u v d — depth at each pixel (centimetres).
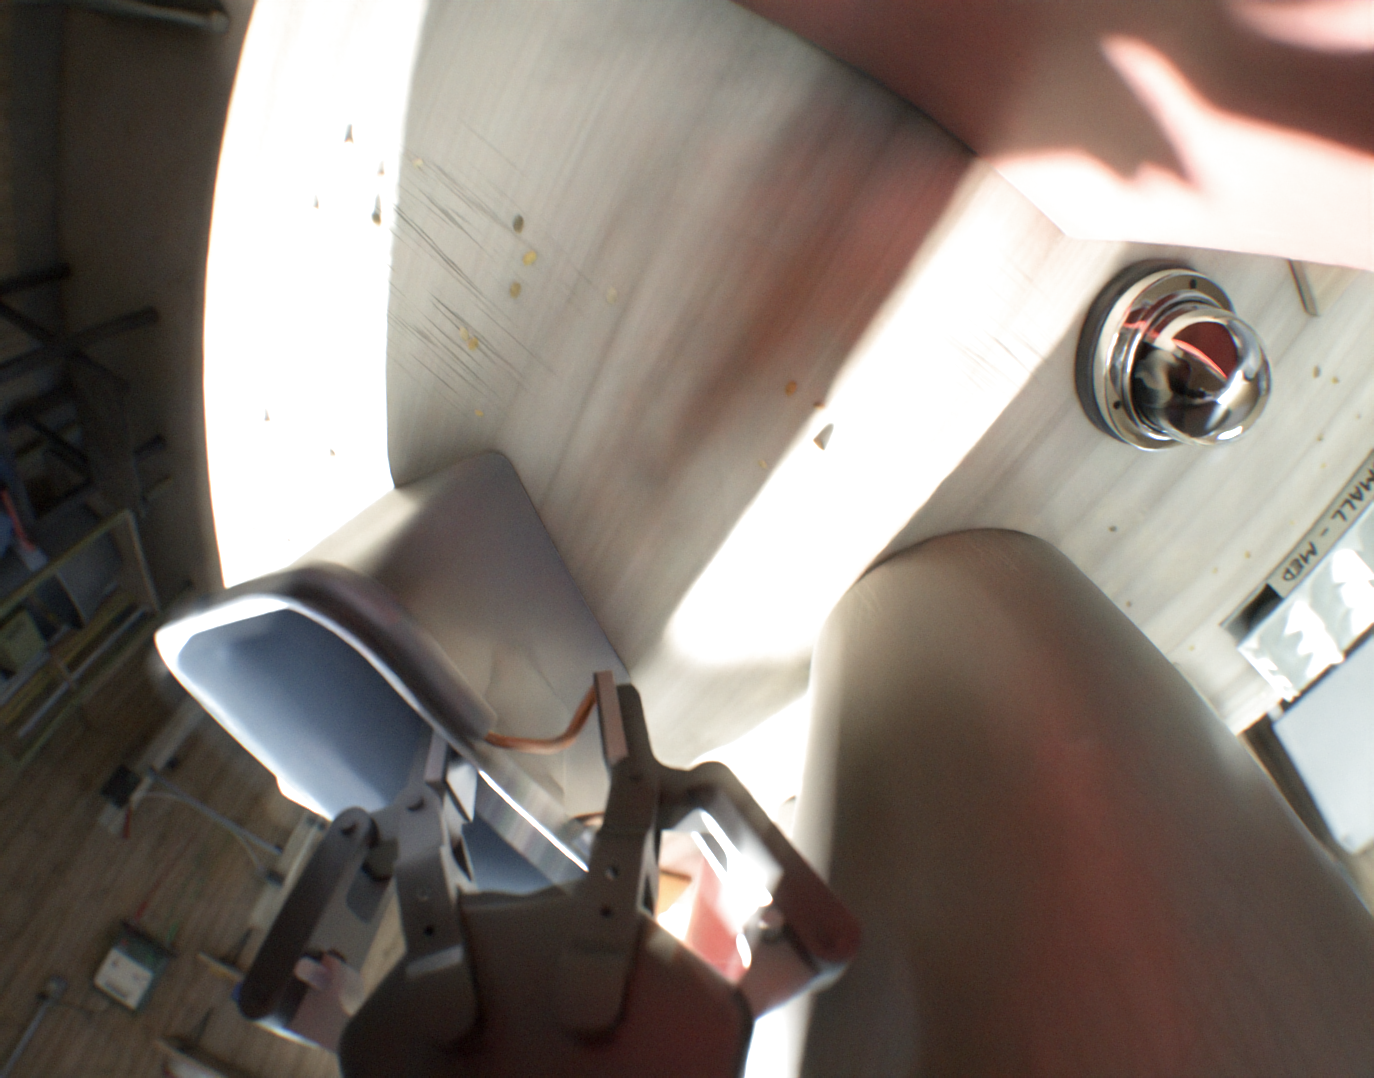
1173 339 12.6
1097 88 6.4
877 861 12.8
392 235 17.7
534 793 16.8
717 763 12.2
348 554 15.2
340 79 13.7
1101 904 7.9
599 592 27.4
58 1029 63.9
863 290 17.3
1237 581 21.5
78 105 62.9
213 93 68.3
